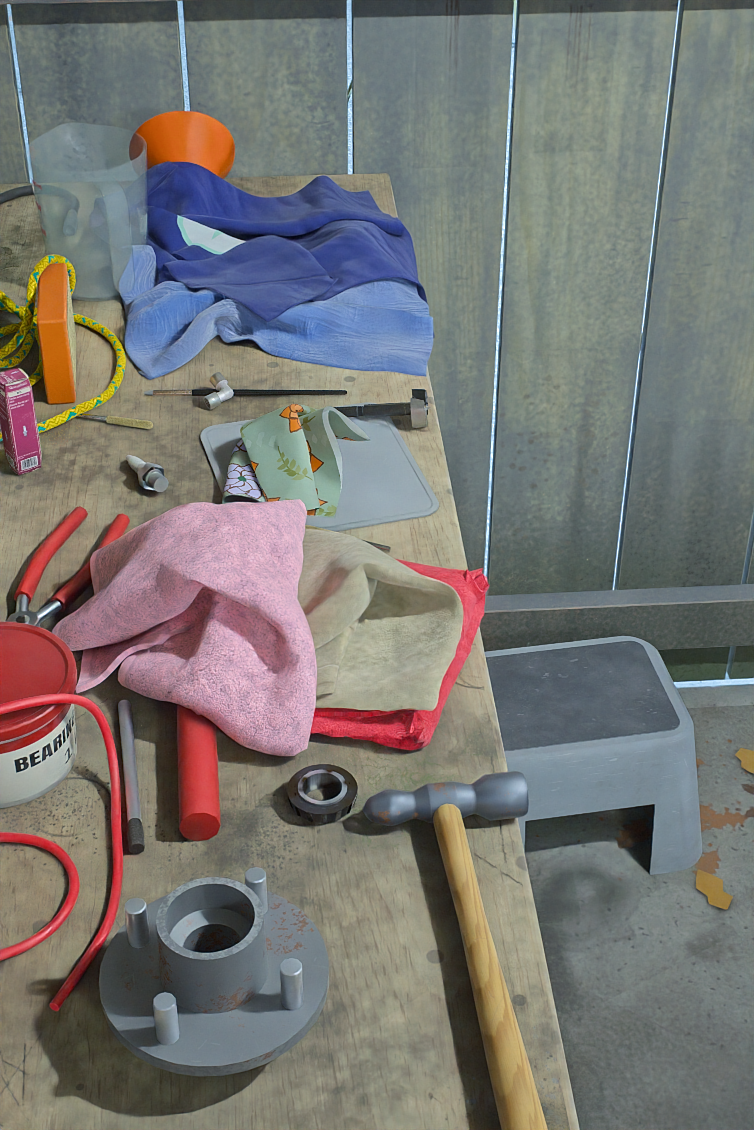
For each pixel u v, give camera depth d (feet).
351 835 3.558
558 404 7.313
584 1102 6.448
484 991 3.116
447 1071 3.074
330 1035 3.138
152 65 6.259
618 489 7.616
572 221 6.785
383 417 4.923
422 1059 3.096
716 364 7.253
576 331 7.097
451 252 6.827
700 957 7.029
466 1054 3.105
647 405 7.352
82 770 3.716
